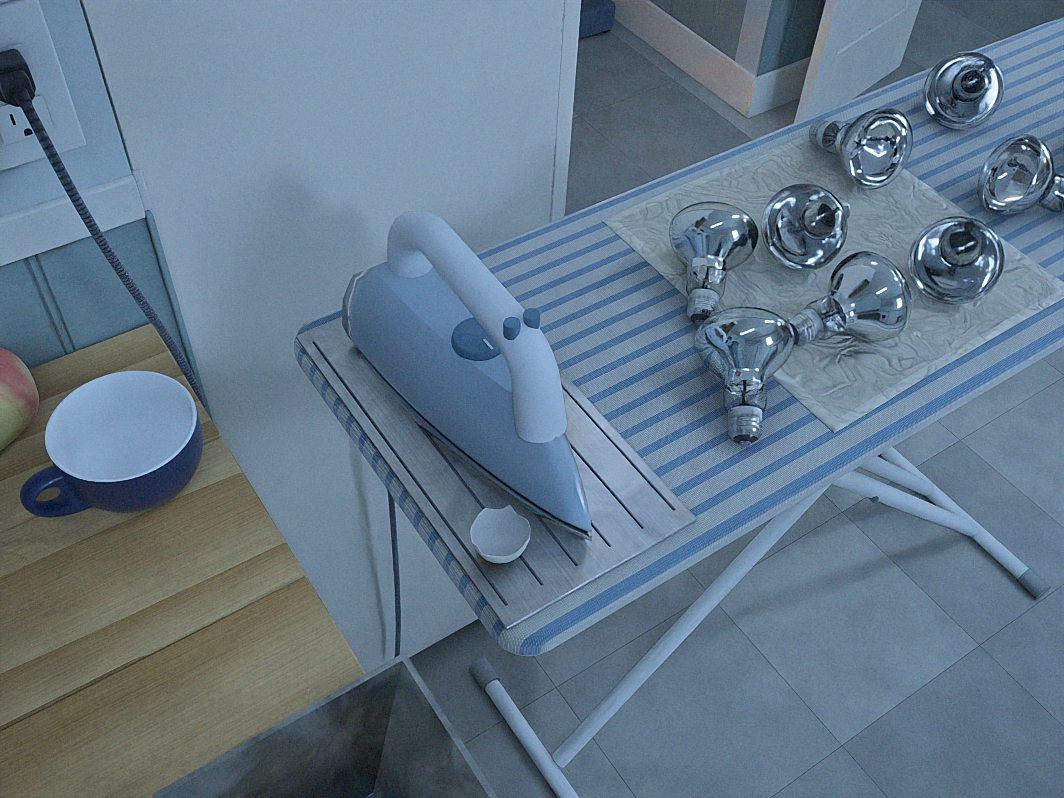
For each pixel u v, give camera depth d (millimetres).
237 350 1001
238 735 676
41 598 735
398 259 837
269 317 996
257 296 971
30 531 771
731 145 2583
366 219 986
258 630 725
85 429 795
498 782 1531
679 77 2774
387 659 1579
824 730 1601
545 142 1054
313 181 922
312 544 1276
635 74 2776
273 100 847
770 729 1598
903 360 915
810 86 2505
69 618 726
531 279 968
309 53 838
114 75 760
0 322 836
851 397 885
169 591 742
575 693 1625
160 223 862
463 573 763
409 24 873
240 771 471
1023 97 1195
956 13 3042
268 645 718
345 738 497
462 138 988
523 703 1611
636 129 2613
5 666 701
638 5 2843
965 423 2016
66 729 675
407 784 499
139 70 768
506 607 740
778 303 958
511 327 716
